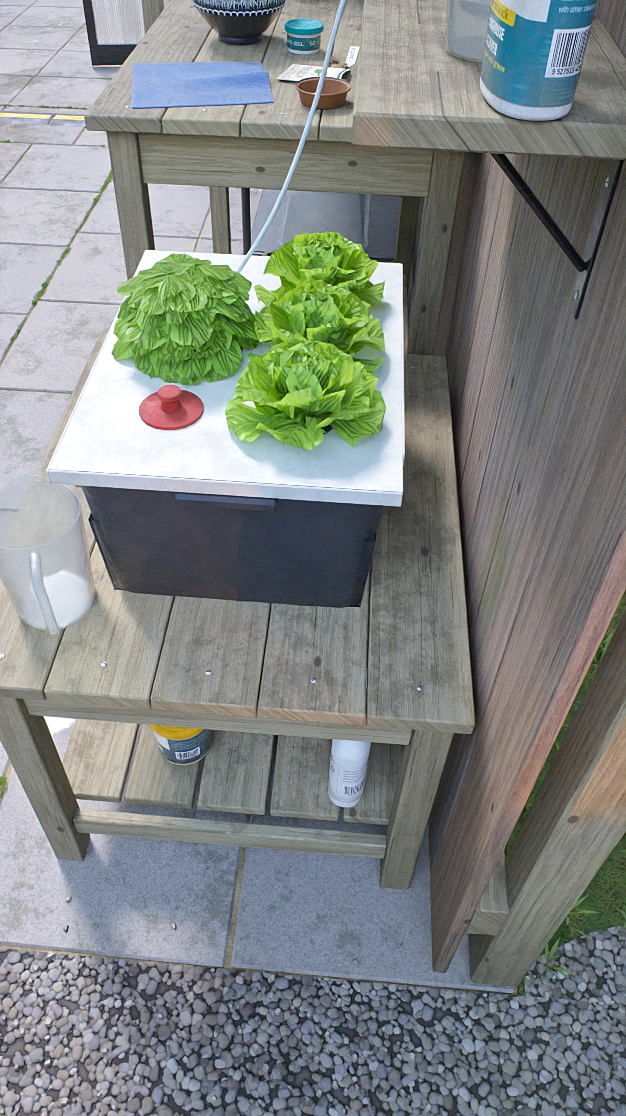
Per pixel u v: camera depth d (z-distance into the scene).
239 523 0.896
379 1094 1.099
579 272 0.653
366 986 1.192
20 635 0.969
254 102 1.251
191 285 0.914
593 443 0.596
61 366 2.265
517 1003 1.179
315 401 0.838
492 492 0.977
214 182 1.295
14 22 4.609
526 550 0.783
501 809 0.811
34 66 4.072
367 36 0.601
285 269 1.016
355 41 1.487
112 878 1.295
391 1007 1.173
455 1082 1.110
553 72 0.460
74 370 2.253
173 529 0.912
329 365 0.849
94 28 3.936
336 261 1.012
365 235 2.491
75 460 0.849
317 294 0.936
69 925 1.244
